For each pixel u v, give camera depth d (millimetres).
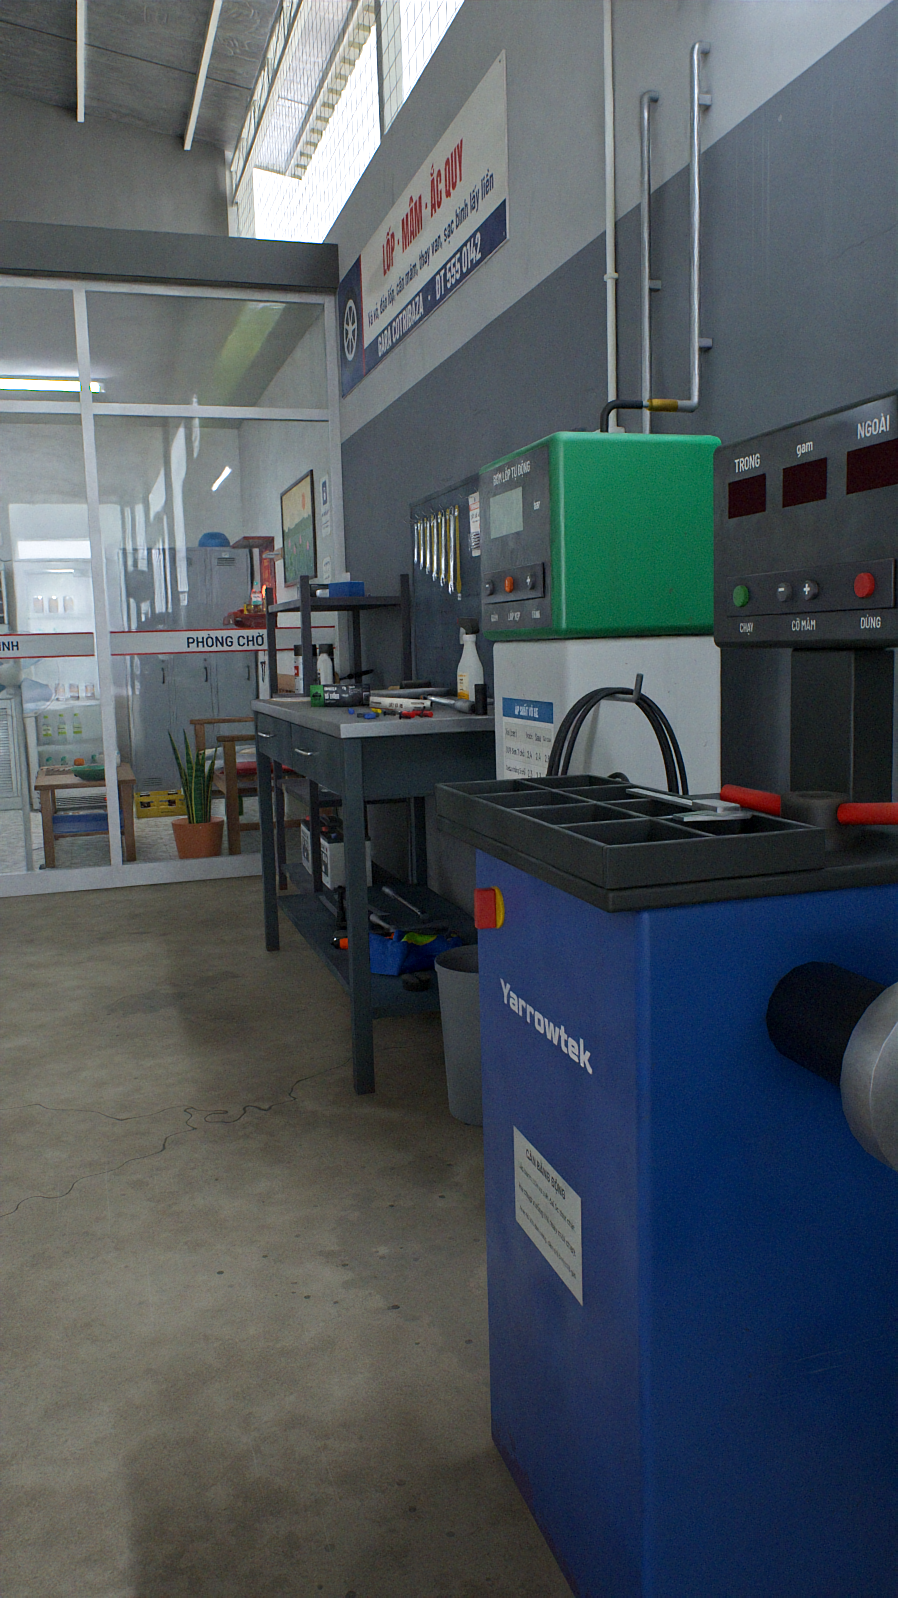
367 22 6652
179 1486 1527
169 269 5100
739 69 2166
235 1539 1434
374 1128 2639
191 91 7674
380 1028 3325
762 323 2148
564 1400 1311
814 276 1992
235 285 5276
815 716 1365
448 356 3898
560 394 3041
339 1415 1659
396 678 4816
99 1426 1651
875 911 1125
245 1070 3026
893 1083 907
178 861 5507
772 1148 1120
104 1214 2273
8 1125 2718
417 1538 1426
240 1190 2357
